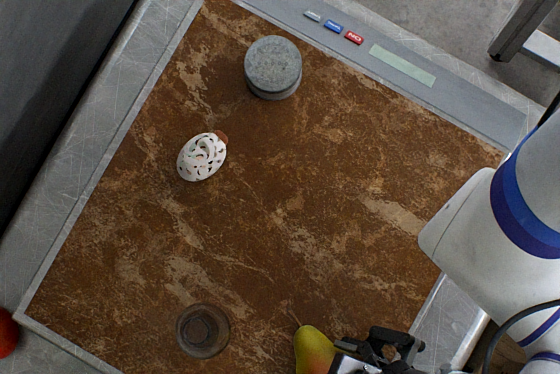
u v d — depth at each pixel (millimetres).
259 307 1318
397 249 1323
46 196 1436
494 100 1414
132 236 1328
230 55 1350
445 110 1355
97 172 1338
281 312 1317
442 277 1320
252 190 1333
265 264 1323
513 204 983
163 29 1458
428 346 1410
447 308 1415
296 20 1380
